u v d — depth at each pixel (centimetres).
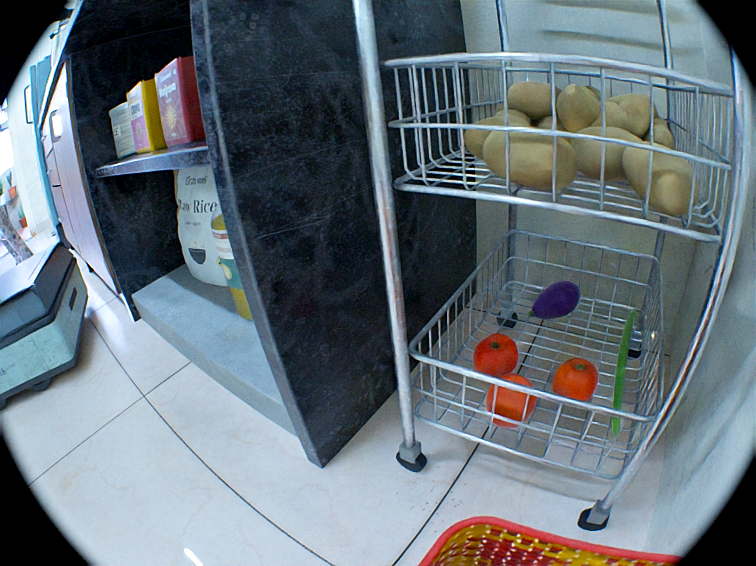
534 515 39.5
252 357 64.3
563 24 51.6
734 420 20.8
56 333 63.9
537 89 39.1
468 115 69.1
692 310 49.4
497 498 43.4
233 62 28.1
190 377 71.7
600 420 51.1
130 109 60.0
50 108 89.9
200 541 38.3
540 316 55.8
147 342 83.9
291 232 38.9
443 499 44.8
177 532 39.0
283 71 32.9
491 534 21.0
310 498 46.6
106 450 51.5
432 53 54.3
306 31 33.6
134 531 37.2
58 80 67.6
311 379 45.9
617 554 14.5
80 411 60.1
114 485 44.6
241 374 60.3
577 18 49.3
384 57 45.0
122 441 54.3
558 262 75.2
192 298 85.7
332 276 45.7
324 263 44.1
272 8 29.2
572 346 68.4
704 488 21.1
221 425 59.8
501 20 48.8
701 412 31.5
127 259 88.2
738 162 13.7
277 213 36.8
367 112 28.3
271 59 31.3
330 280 45.6
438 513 42.8
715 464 21.2
